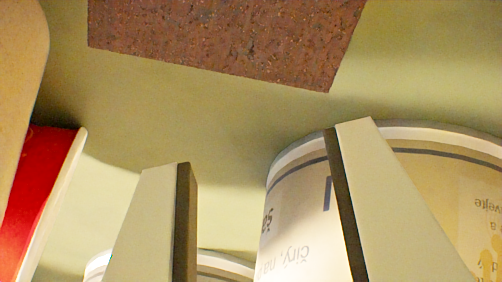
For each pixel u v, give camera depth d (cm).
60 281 51.2
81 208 42.6
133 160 38.0
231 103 33.4
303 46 25.5
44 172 32.1
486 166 32.2
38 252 38.5
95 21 25.7
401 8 27.7
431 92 31.2
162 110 34.4
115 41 26.4
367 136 13.5
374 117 32.9
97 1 24.9
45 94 34.5
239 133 35.1
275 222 34.1
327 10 24.0
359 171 12.8
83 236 45.4
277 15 24.5
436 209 31.0
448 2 27.2
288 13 24.3
